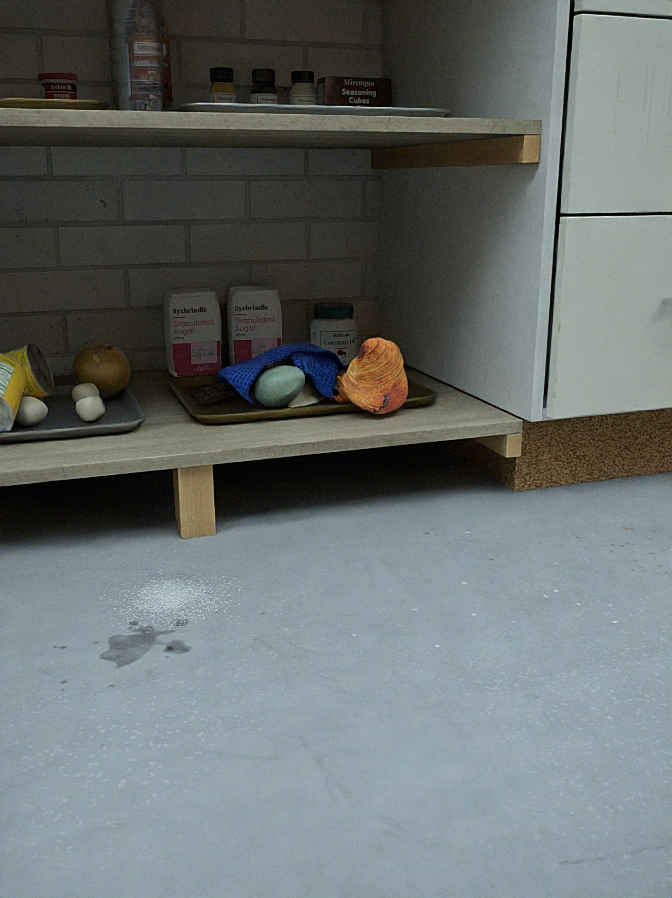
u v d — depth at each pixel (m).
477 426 1.225
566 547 1.110
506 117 1.212
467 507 1.248
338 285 1.690
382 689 0.800
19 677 0.821
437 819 0.637
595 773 0.685
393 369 1.237
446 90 1.370
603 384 1.228
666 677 0.818
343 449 1.167
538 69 1.128
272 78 1.459
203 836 0.621
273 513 1.228
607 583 1.010
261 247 1.622
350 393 1.237
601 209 1.151
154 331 1.600
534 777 0.681
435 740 0.727
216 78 1.436
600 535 1.147
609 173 1.140
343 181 1.637
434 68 1.401
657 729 0.740
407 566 1.057
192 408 1.306
